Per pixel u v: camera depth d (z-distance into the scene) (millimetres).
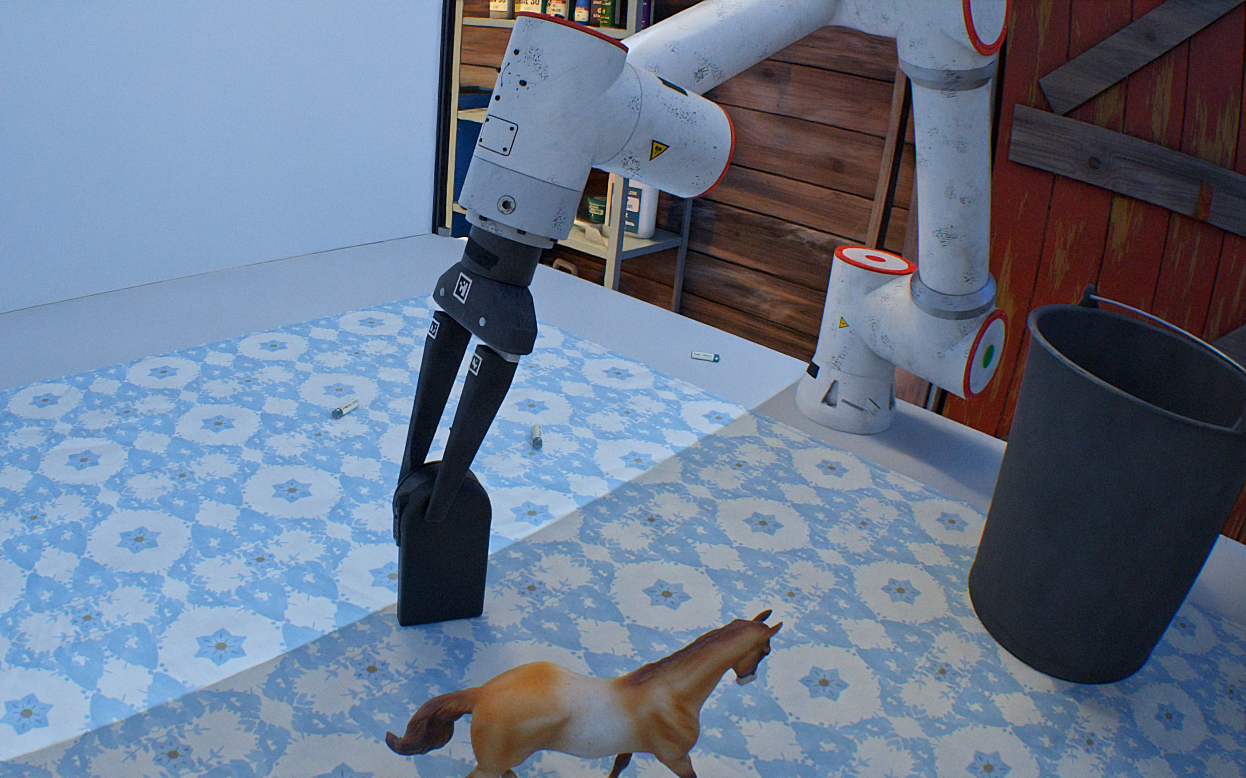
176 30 1296
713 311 3041
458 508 616
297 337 1211
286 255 1575
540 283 1508
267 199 1513
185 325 1232
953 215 771
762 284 2858
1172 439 430
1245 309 1245
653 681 424
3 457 828
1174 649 516
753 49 723
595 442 958
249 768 489
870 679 571
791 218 2720
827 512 816
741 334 2963
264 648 608
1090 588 497
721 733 532
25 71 1147
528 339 553
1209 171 1260
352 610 662
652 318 1365
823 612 659
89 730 497
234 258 1502
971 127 714
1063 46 1503
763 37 723
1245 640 487
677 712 418
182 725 518
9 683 522
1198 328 1359
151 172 1346
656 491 859
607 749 415
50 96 1188
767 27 722
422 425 633
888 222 2440
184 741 504
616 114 540
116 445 882
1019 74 1609
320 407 1008
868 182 2468
